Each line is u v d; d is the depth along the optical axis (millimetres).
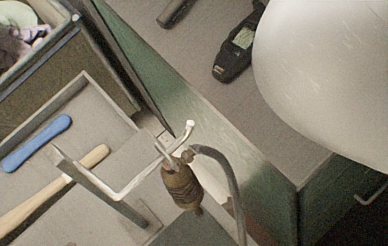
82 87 972
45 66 1353
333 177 1007
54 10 1413
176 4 939
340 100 446
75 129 945
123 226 819
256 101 878
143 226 802
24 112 1410
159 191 834
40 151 942
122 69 1643
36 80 1365
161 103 1456
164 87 1188
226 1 954
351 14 421
